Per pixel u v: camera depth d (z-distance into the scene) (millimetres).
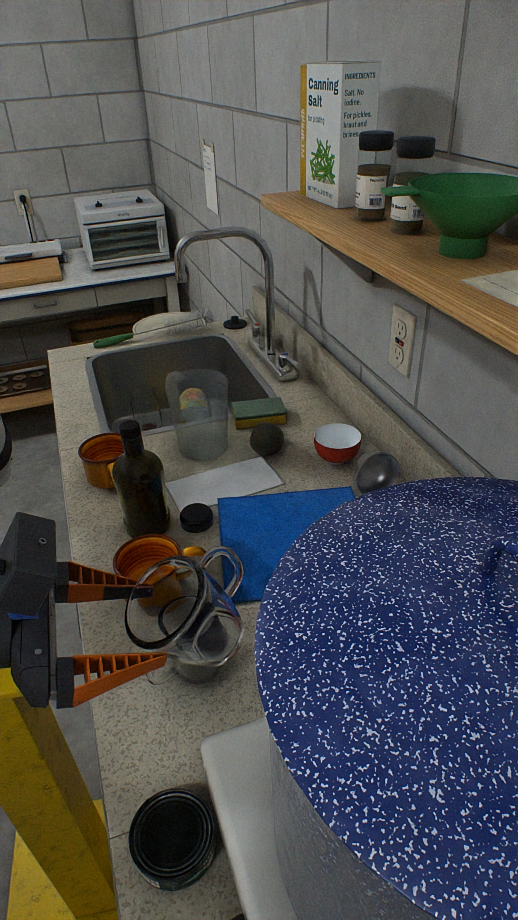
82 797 1095
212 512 989
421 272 615
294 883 417
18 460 2753
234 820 529
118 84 2628
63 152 2703
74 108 2622
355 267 1038
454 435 932
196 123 1950
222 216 1903
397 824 273
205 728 693
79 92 2595
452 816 271
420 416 1017
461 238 635
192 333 1661
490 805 272
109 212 2479
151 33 2276
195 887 558
